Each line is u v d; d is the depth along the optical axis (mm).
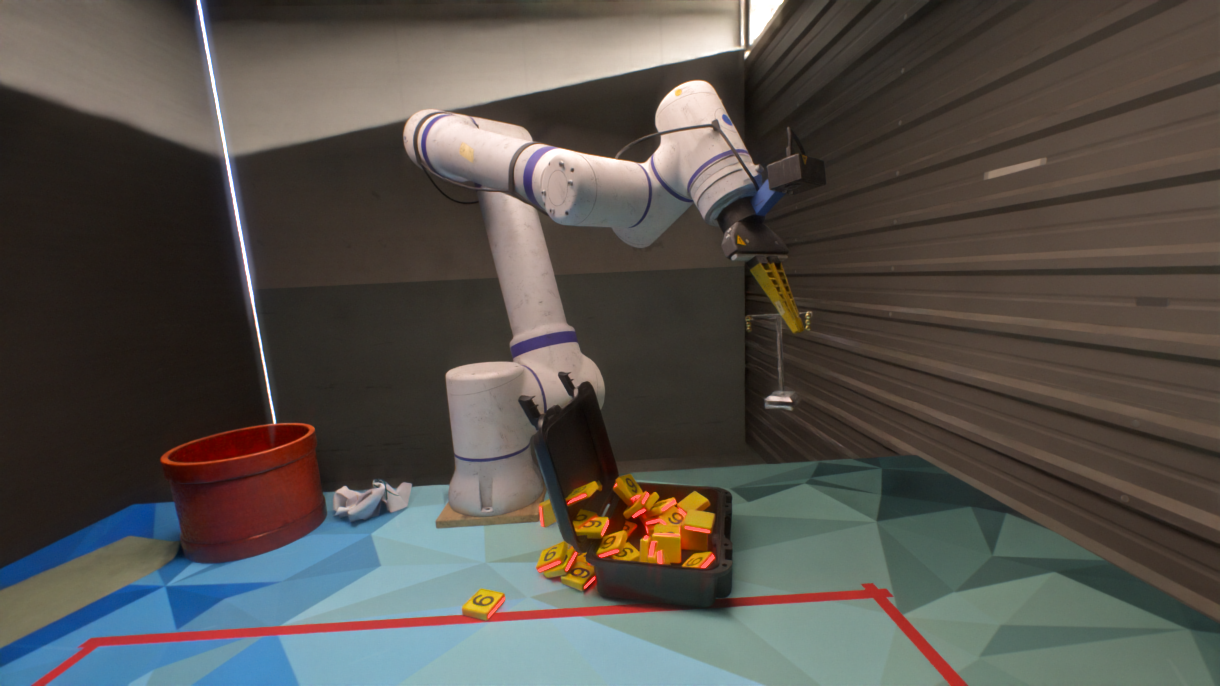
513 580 775
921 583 721
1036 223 1108
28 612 753
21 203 1678
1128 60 905
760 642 622
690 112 684
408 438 3014
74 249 1844
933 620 645
